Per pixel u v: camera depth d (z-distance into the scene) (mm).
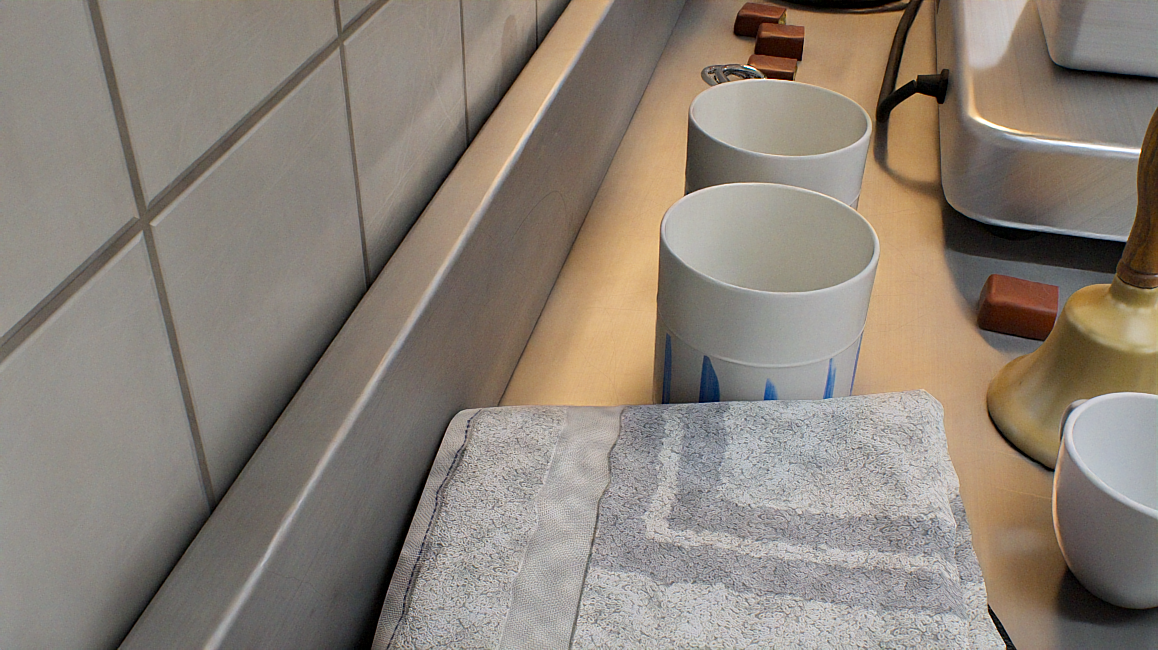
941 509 357
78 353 236
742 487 374
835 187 488
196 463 290
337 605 329
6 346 214
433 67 420
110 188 238
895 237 597
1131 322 435
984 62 608
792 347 403
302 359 344
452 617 332
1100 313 441
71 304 231
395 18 378
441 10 420
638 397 488
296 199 325
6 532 221
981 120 553
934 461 373
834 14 858
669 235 439
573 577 343
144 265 255
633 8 656
